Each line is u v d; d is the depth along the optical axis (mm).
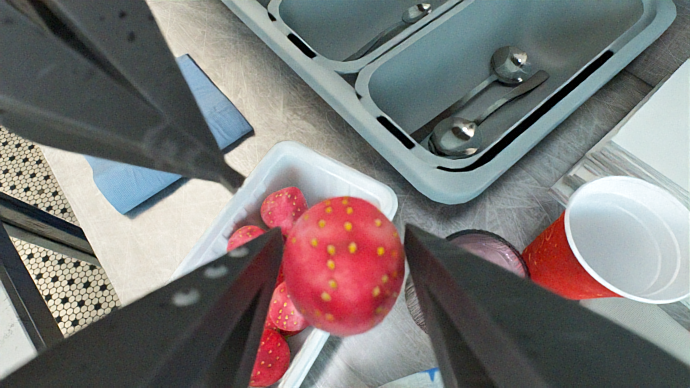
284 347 251
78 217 354
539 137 261
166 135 83
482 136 365
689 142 252
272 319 247
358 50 418
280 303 242
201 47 446
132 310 60
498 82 398
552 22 384
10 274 392
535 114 268
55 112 72
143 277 326
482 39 376
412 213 340
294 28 365
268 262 94
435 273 79
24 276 410
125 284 324
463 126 350
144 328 55
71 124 74
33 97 70
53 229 566
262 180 284
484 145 350
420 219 337
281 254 107
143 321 57
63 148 96
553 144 365
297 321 241
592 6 349
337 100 283
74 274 1256
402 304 305
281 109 399
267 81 417
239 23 461
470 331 63
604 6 342
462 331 66
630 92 388
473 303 60
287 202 271
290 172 312
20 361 333
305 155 285
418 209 341
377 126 270
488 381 73
